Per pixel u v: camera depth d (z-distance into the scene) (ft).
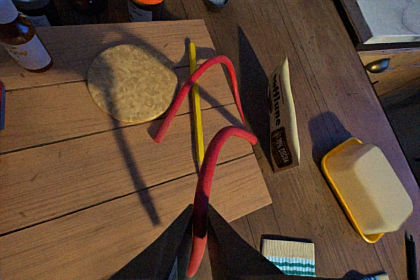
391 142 1.352
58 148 0.575
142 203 0.600
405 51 2.050
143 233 0.580
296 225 0.994
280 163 0.982
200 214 0.353
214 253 0.300
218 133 0.441
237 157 0.728
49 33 0.651
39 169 0.549
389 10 1.609
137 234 0.575
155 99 0.675
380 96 4.376
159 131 0.646
